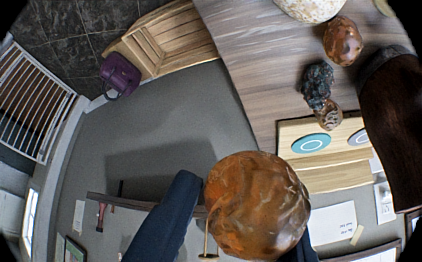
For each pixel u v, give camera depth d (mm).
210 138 594
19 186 1820
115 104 1083
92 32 750
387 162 103
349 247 254
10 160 1494
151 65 820
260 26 125
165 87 875
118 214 612
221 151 552
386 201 246
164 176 602
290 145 298
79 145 1111
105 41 830
